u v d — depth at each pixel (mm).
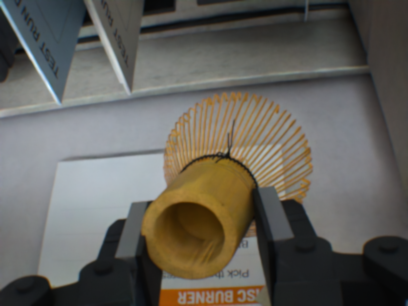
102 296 96
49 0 324
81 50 475
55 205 381
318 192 358
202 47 444
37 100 444
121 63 311
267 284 127
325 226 341
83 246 355
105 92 433
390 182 351
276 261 112
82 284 102
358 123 387
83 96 435
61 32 345
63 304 103
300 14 323
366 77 413
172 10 390
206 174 134
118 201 373
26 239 378
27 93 453
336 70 404
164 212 130
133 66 341
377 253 98
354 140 378
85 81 446
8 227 388
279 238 113
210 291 319
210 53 438
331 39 423
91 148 420
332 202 351
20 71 476
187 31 458
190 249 136
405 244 99
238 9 435
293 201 141
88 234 361
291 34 435
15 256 370
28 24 290
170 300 320
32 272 359
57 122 446
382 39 291
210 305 313
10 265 366
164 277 331
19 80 468
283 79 415
